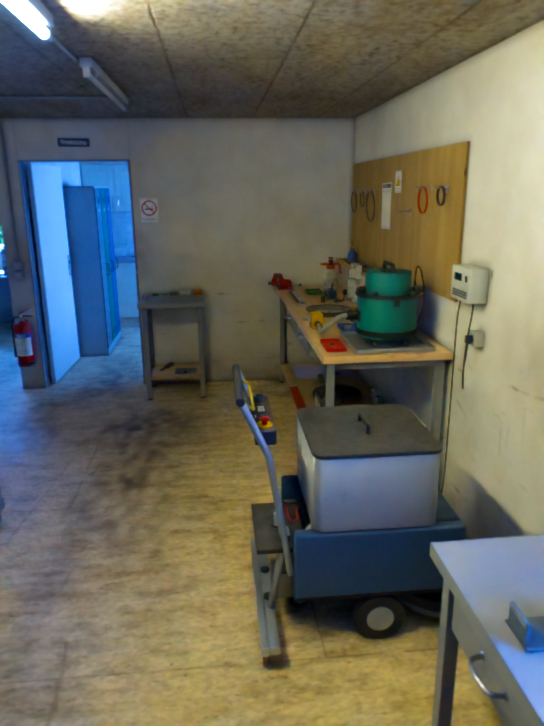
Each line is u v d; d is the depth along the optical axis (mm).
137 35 2346
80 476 3749
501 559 1456
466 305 2945
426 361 3152
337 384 4797
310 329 3672
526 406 2401
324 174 5168
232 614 2511
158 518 3256
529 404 2378
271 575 2564
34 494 3530
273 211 5214
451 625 1525
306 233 5294
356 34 2366
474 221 2821
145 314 4908
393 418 2452
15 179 4948
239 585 2695
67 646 2343
